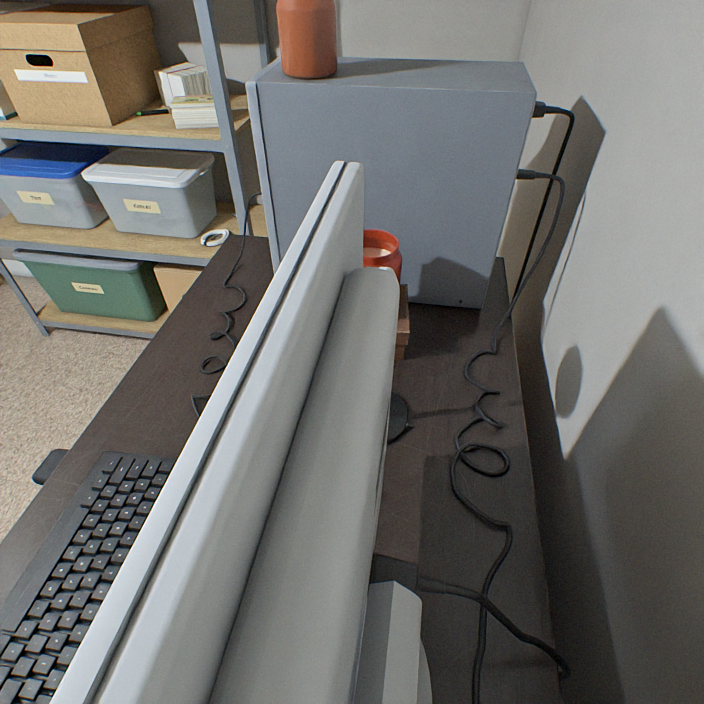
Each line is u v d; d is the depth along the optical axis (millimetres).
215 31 1190
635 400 474
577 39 839
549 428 734
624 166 569
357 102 618
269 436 158
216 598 126
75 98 1383
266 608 139
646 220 496
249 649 132
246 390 158
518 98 581
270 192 734
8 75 1367
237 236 1038
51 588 469
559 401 703
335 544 155
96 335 2209
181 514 127
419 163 660
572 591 574
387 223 736
